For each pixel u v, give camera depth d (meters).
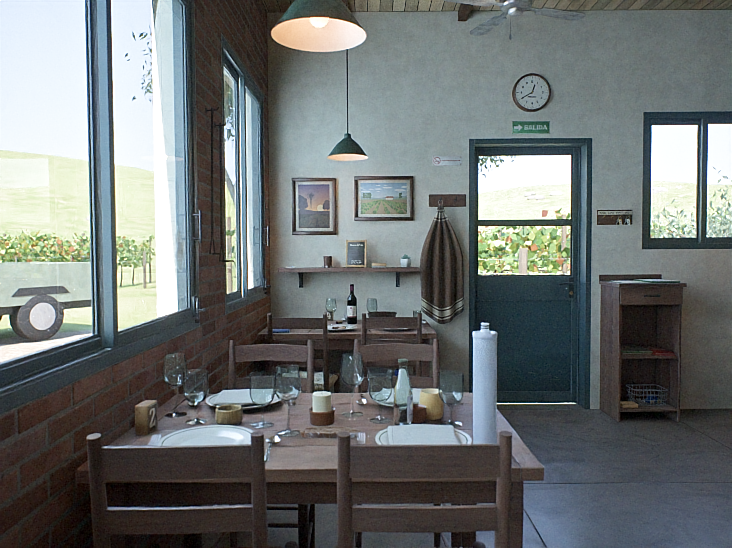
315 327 3.608
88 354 1.788
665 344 4.640
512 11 3.767
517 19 4.719
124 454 1.239
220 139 3.095
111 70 1.879
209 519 1.260
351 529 1.270
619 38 4.723
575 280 4.956
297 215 4.771
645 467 3.545
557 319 4.988
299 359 2.559
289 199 4.777
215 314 3.098
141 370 2.100
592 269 4.795
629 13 4.716
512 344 4.997
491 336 1.529
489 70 4.736
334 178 4.746
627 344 4.783
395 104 4.748
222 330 3.242
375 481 1.515
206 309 2.938
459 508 1.257
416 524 1.253
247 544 2.642
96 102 1.860
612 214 4.759
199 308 2.808
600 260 4.792
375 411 2.048
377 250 4.792
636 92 4.740
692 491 3.192
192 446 1.239
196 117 2.781
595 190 4.770
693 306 4.805
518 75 4.735
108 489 1.560
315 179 4.747
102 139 1.861
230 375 2.547
